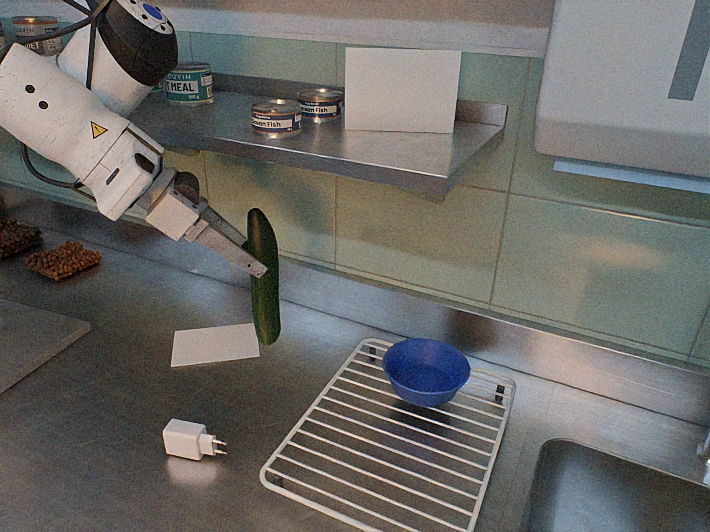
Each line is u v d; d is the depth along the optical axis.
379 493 0.687
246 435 0.769
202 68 0.832
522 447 0.760
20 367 0.862
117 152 0.572
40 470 0.707
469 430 0.788
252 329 0.998
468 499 0.682
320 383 0.872
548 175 0.778
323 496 0.681
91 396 0.833
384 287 0.973
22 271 1.178
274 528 0.640
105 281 1.148
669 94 0.561
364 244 0.976
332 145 0.662
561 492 0.816
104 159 0.568
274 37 0.882
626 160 0.635
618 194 0.746
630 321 0.813
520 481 0.707
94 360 0.912
